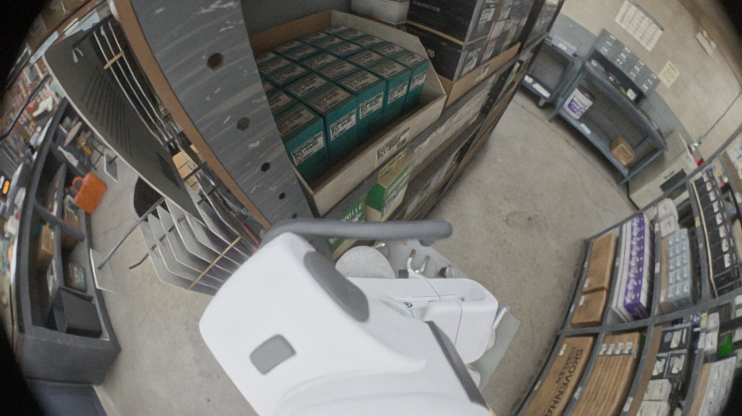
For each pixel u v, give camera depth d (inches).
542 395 34.56
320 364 2.43
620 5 36.01
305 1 11.58
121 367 27.88
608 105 73.75
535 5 17.28
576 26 60.66
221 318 2.63
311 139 8.78
